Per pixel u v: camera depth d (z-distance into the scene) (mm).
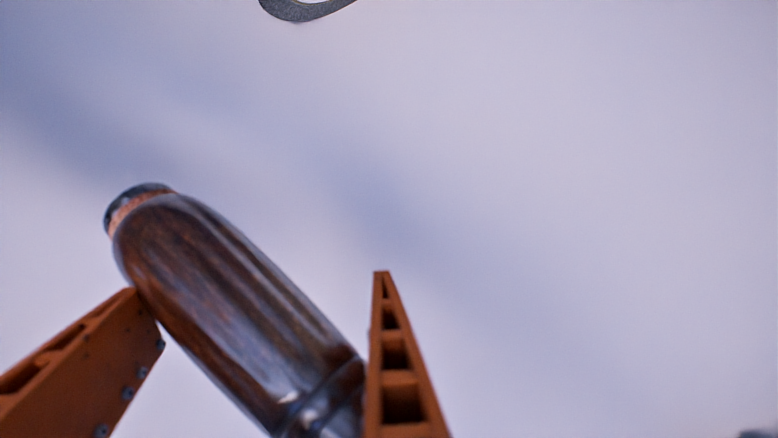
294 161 345
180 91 339
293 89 343
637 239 361
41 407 79
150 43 337
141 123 339
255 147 344
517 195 355
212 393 349
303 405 94
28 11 332
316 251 349
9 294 339
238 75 341
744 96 361
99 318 97
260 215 346
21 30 332
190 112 340
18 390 83
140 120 339
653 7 354
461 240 354
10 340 340
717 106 360
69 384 85
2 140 335
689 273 364
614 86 355
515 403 361
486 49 349
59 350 91
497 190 354
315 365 97
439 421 65
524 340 359
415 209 351
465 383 358
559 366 361
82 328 96
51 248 339
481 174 353
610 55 354
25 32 333
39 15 333
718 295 365
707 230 363
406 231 351
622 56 355
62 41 334
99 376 94
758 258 366
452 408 358
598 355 362
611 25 353
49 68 334
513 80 351
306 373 95
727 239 364
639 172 359
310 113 345
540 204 356
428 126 349
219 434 350
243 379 96
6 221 337
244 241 116
